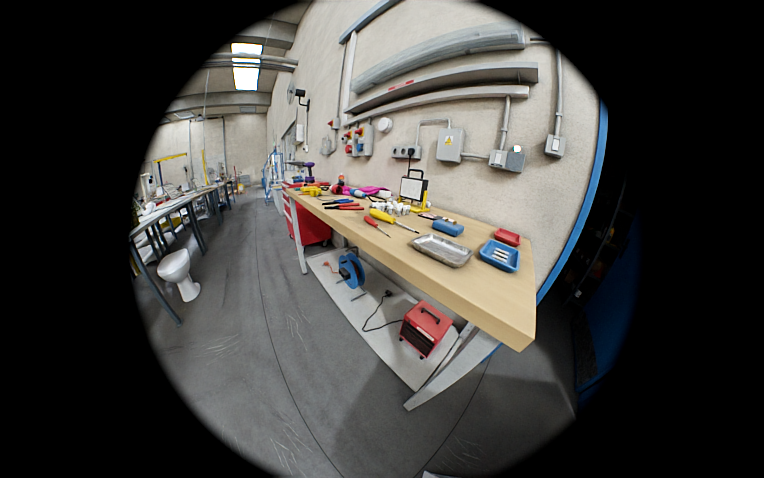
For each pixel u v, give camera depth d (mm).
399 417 544
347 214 541
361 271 1045
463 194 706
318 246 2076
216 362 536
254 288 1197
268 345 781
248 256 1628
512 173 513
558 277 1816
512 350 868
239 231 2242
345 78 1011
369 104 895
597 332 536
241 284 1198
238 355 644
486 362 814
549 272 481
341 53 986
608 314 497
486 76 388
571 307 1192
